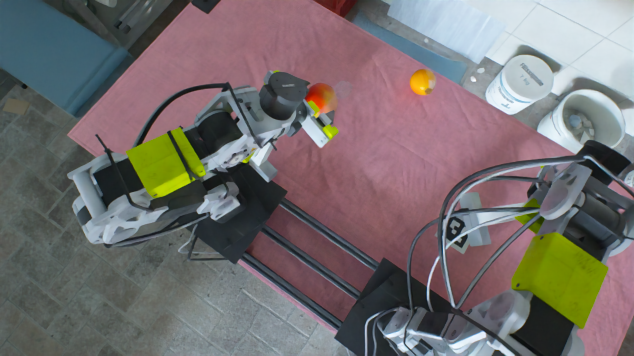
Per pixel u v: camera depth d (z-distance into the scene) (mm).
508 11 1483
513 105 1583
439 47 1785
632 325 1440
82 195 403
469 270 760
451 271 760
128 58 1187
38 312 1442
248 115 463
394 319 629
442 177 815
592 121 1603
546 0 1349
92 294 1463
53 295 1460
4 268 1488
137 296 1462
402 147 834
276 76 466
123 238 478
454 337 395
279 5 939
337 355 1406
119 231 453
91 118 850
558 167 459
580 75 1544
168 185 435
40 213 1551
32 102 1694
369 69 889
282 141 837
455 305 428
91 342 1414
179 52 900
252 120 462
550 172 542
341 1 1631
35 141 1641
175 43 907
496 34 1600
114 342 1414
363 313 703
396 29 1812
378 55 900
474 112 859
